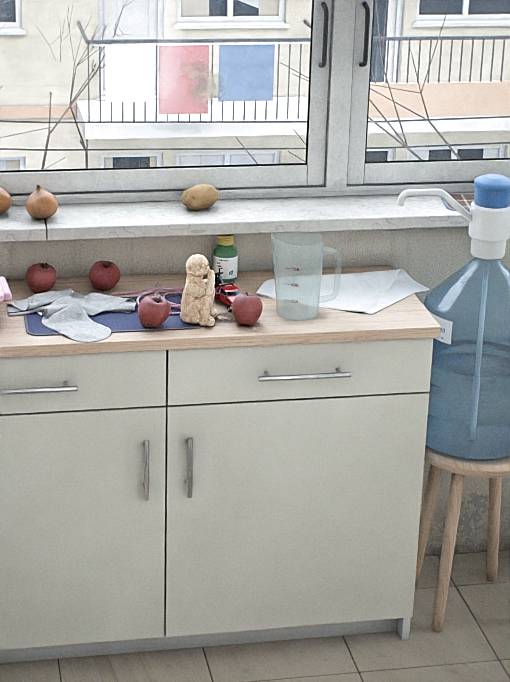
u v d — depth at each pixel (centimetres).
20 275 363.2
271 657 366.9
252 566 357.4
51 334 331.7
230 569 356.6
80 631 355.3
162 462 343.5
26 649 361.4
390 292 361.3
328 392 344.7
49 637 354.4
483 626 381.7
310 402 344.8
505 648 373.2
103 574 351.0
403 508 359.2
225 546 354.2
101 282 354.2
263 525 354.0
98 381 333.6
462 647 372.9
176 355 334.7
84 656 365.0
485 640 376.0
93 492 343.0
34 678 356.4
